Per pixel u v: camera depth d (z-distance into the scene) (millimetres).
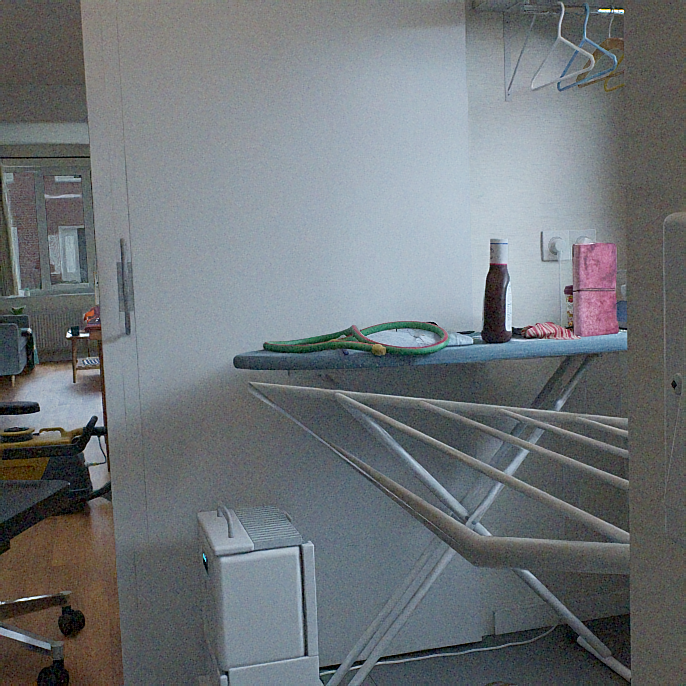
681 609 244
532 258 2556
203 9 2204
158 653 2299
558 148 2551
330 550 2401
